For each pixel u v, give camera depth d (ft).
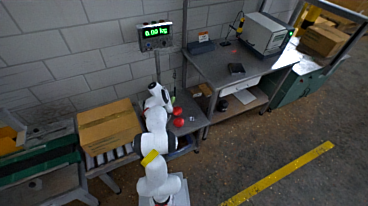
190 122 4.921
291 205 5.429
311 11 7.553
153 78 6.321
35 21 3.712
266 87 7.364
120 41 4.828
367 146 6.901
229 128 7.225
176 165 6.127
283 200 5.514
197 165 6.153
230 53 5.660
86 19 4.102
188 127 4.808
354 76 9.824
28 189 3.668
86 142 3.732
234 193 5.597
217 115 6.423
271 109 7.724
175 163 6.172
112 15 4.286
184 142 6.215
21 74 4.314
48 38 4.035
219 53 5.637
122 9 4.290
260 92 7.305
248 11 6.090
